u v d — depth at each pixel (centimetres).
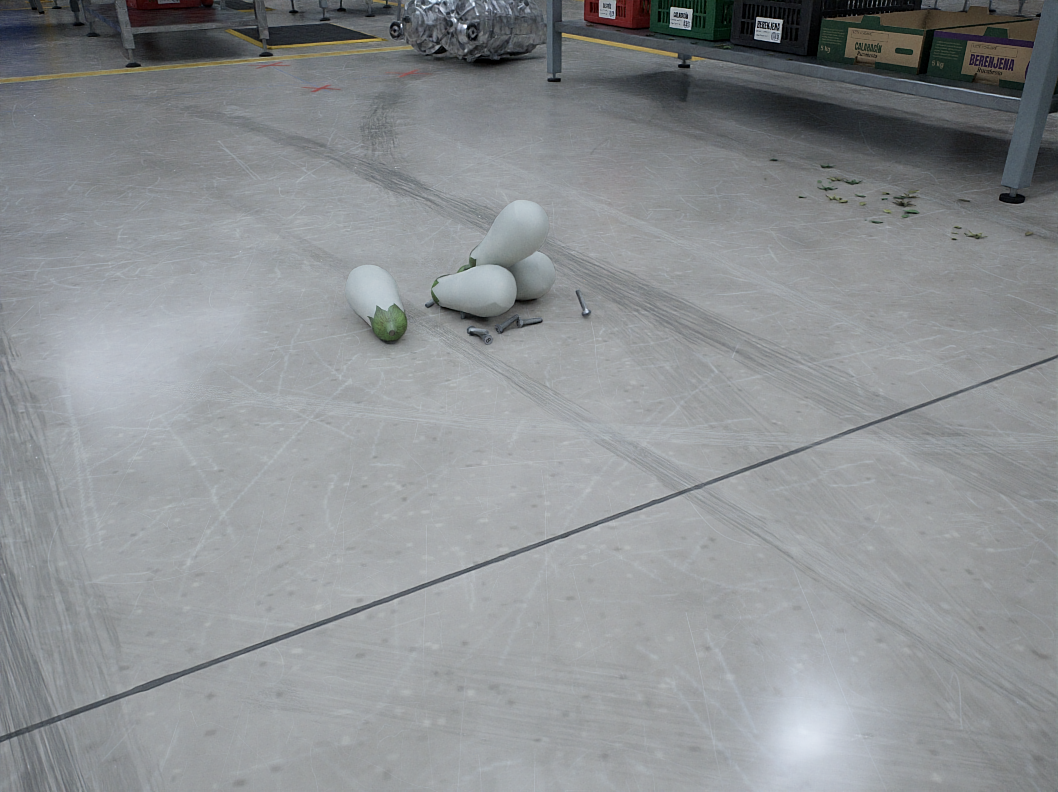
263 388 116.3
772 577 82.1
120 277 153.0
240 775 63.9
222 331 132.5
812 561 84.0
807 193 193.1
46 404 113.2
